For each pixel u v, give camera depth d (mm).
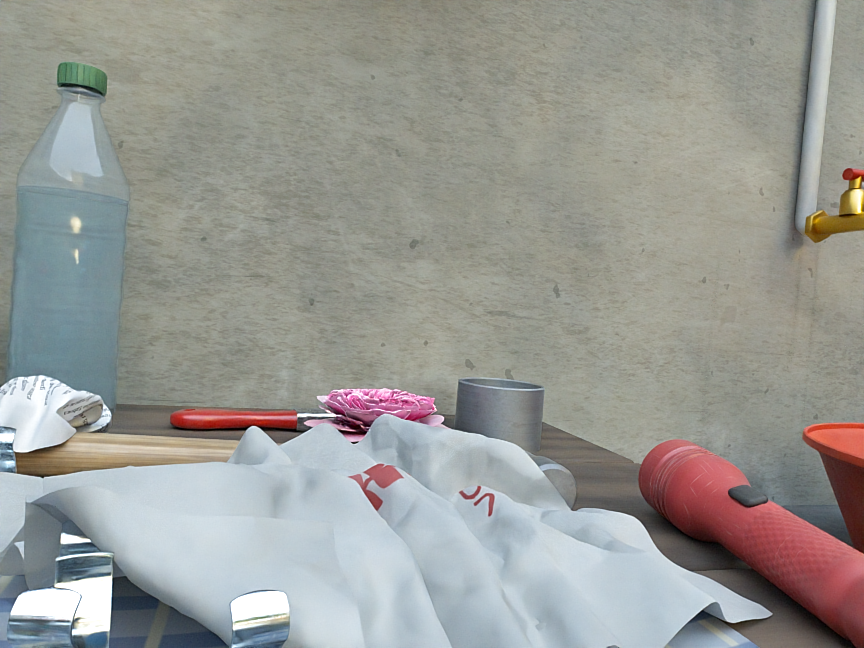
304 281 617
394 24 629
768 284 772
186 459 343
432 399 467
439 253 654
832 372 808
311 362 623
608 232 708
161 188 577
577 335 704
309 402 625
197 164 585
